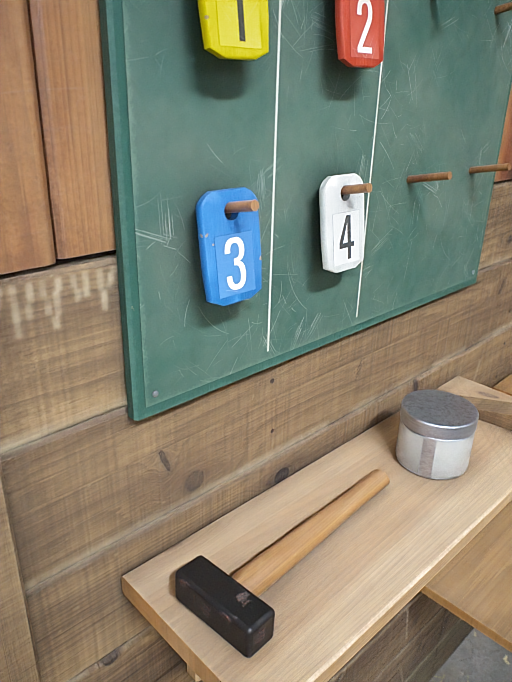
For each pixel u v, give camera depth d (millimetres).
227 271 473
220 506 637
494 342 1047
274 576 536
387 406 836
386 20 558
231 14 401
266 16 423
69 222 414
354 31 489
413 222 703
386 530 625
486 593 1068
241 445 630
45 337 428
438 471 701
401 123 625
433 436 684
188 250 476
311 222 572
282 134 509
